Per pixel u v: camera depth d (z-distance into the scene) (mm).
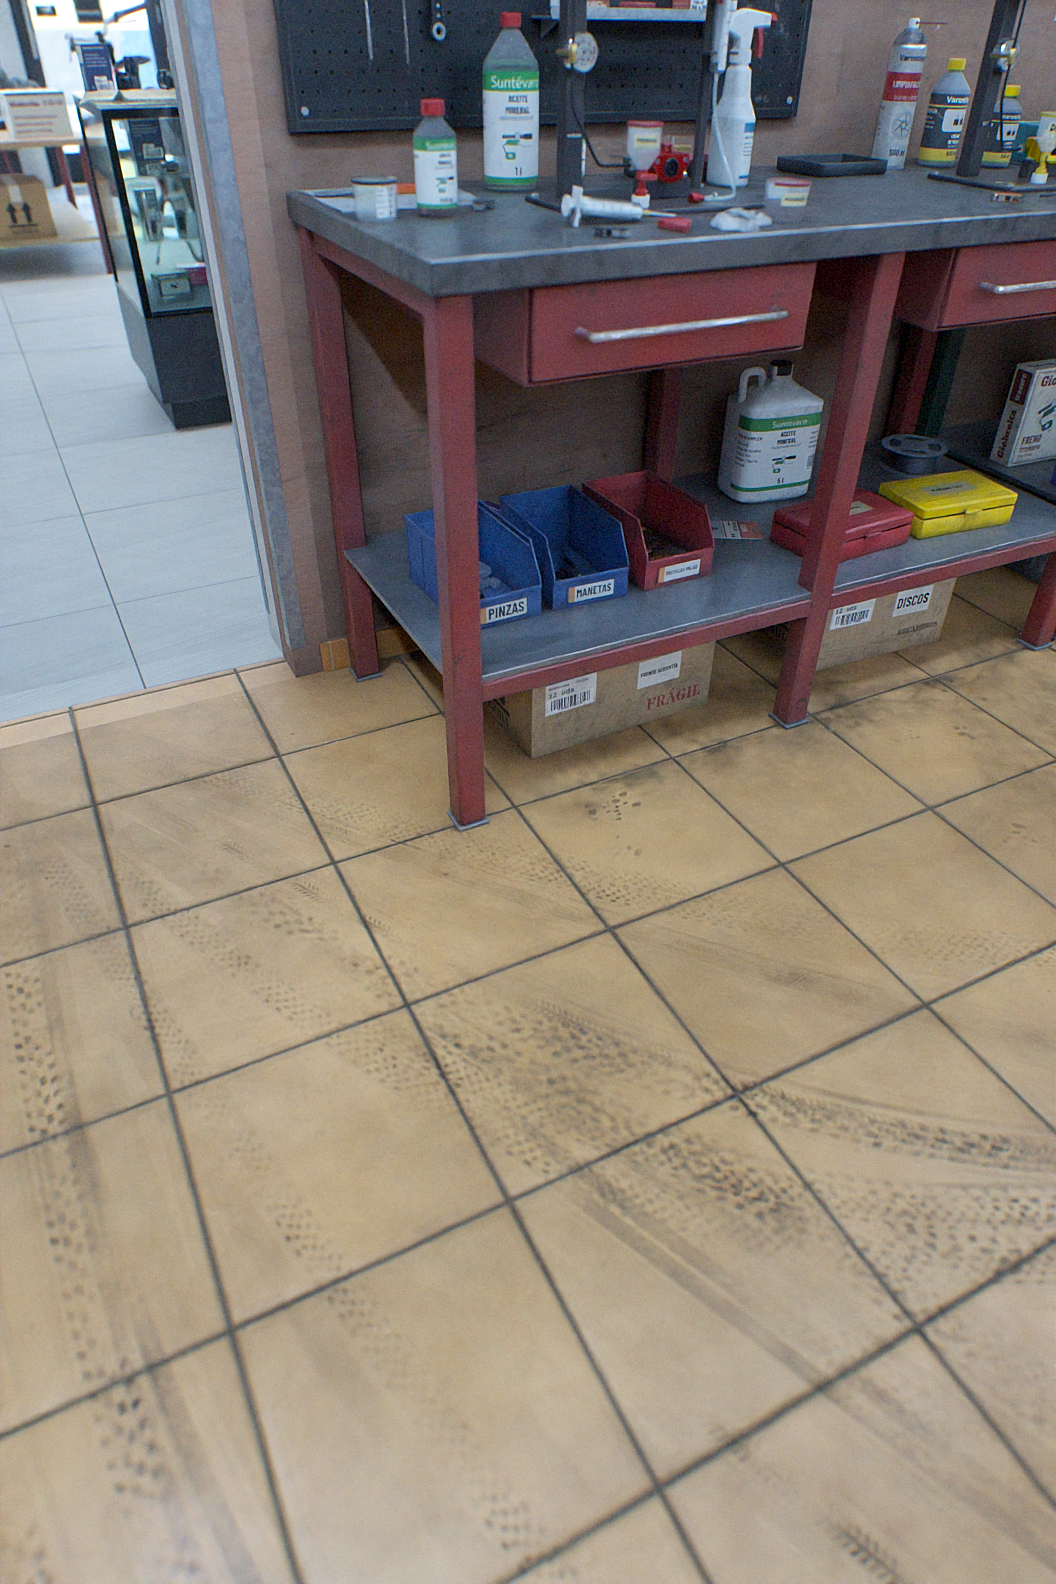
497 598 1659
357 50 1514
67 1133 1266
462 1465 980
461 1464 981
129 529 2709
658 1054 1372
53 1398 1021
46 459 3116
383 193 1344
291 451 1842
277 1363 1052
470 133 1672
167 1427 1002
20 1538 926
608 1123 1286
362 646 2067
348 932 1544
